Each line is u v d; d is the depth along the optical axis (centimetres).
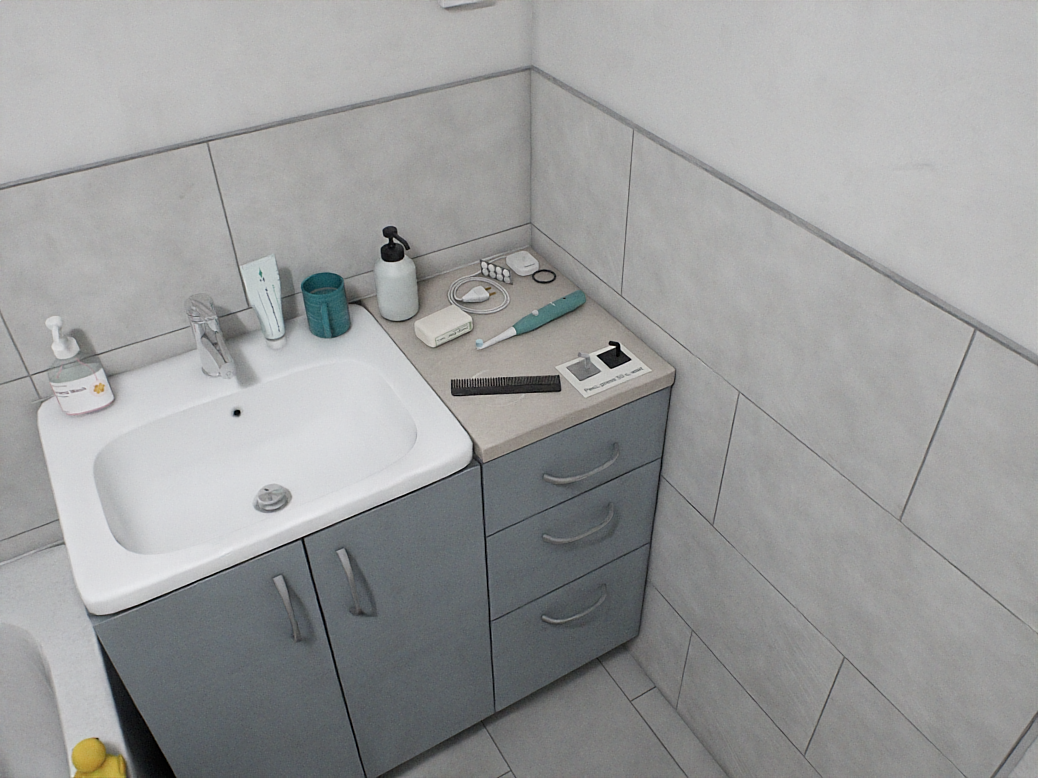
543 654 171.3
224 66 124.4
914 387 99.6
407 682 151.7
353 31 131.3
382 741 158.3
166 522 132.7
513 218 166.0
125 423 131.8
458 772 176.5
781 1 98.7
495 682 167.6
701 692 172.6
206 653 121.4
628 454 148.0
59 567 148.8
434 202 154.7
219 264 139.9
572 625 170.8
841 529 119.1
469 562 141.5
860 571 118.6
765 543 136.1
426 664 151.7
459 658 156.1
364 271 155.1
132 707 151.0
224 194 133.9
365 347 146.0
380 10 131.6
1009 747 105.2
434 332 144.6
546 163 155.7
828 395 112.5
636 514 160.1
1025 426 88.5
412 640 145.4
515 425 131.1
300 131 134.6
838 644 128.3
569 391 137.1
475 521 136.4
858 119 95.1
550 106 148.0
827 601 127.2
